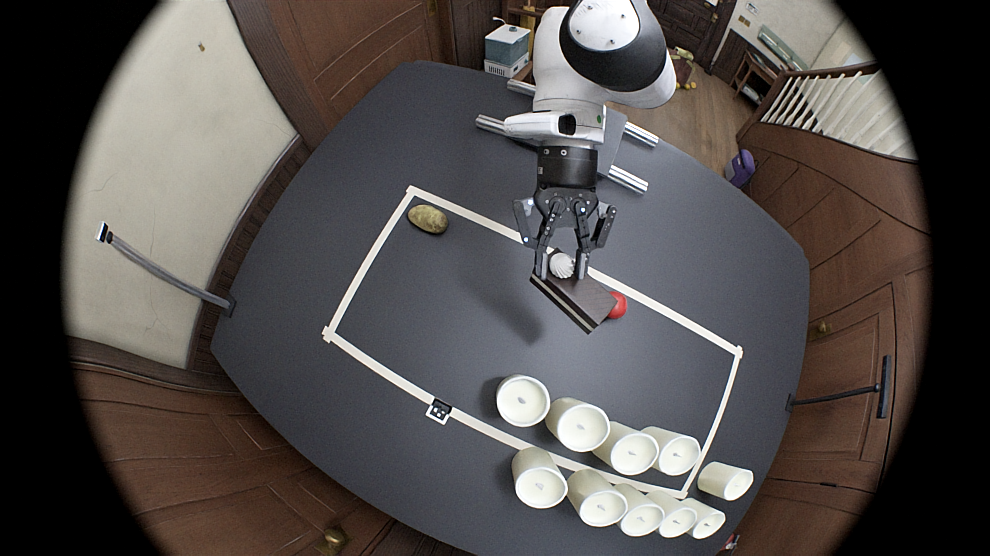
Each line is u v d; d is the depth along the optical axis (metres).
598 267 0.717
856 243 0.428
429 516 0.539
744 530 0.455
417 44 1.145
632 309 0.686
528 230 0.376
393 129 0.852
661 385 0.630
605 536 0.512
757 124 1.566
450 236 0.740
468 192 0.776
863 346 0.291
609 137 0.797
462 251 0.728
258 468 0.505
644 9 0.150
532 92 0.874
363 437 0.596
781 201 1.208
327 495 0.632
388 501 0.547
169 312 0.460
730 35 1.614
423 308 0.688
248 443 0.575
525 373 0.646
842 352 0.438
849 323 0.432
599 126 0.312
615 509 0.425
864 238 0.357
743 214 0.775
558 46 0.271
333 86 0.872
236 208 0.677
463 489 0.565
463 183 0.785
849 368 0.353
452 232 0.743
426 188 0.782
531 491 0.451
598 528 0.522
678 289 0.700
